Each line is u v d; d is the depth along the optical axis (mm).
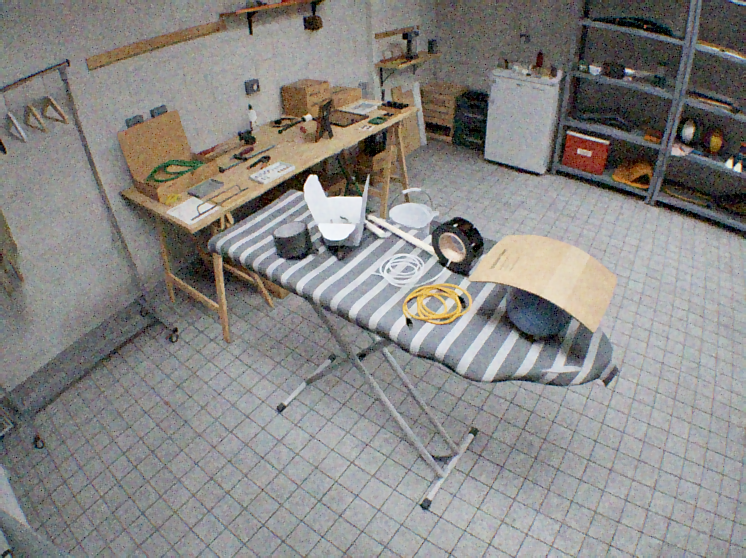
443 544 1370
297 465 1642
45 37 1401
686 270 2513
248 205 2841
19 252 1655
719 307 2219
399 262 1192
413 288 1104
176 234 2436
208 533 1399
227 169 2130
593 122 3245
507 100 3337
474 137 3990
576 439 1666
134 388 1943
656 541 1264
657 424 1671
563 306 786
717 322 2124
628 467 1531
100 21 1586
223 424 1795
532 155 3476
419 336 969
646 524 1326
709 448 1530
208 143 2396
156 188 1904
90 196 1896
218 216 1773
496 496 1503
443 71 4135
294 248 1181
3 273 1304
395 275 1148
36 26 1341
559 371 873
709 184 3129
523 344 938
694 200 3067
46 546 913
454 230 1066
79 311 2032
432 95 3983
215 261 1959
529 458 1619
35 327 1827
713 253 2651
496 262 908
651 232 2876
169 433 1748
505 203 3228
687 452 1537
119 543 1326
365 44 3189
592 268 867
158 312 2386
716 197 3052
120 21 1667
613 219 3022
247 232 1345
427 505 1469
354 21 2987
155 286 2416
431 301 1063
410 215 2740
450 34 3858
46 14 1354
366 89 3285
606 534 1326
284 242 1169
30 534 860
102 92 1750
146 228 2245
